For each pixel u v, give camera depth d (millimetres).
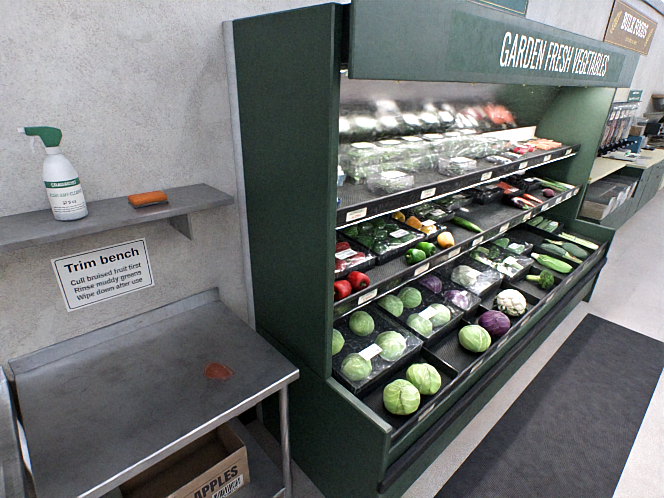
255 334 1485
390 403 1461
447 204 2423
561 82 1894
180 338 1450
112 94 1187
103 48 1131
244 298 1836
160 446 1026
